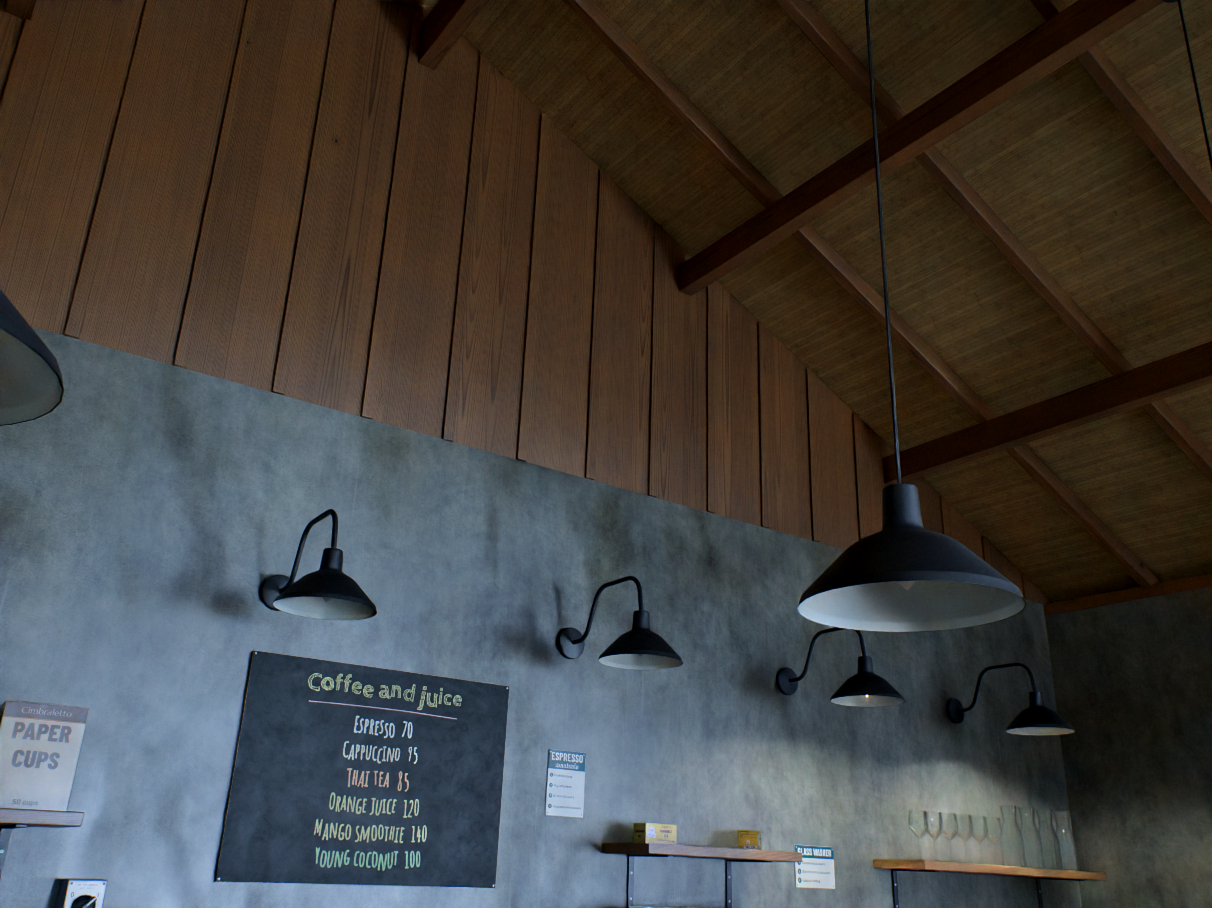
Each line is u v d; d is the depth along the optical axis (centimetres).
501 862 335.4
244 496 321.0
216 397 324.7
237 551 315.0
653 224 460.2
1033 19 336.8
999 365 448.2
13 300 299.1
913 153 366.1
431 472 360.8
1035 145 368.1
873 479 497.7
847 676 449.8
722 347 463.4
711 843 384.4
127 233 323.5
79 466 296.5
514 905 333.8
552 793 352.2
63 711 257.8
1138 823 483.9
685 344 450.5
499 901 331.3
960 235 407.1
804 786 418.1
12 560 280.4
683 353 448.2
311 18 386.0
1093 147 360.8
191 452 315.5
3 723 250.3
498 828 336.4
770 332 485.0
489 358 388.6
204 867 286.0
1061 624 537.7
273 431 332.2
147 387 313.5
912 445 506.0
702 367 452.5
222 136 350.1
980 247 407.7
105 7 340.7
